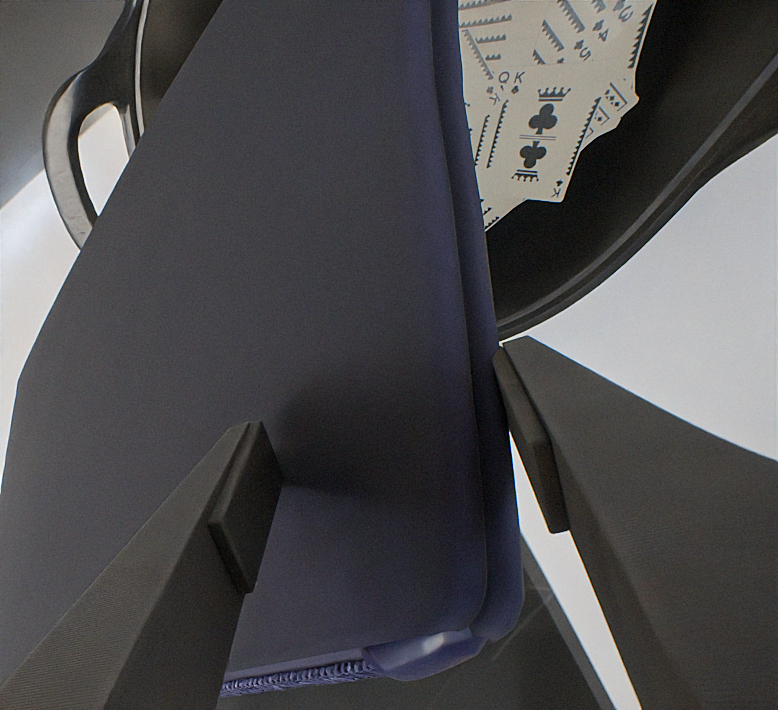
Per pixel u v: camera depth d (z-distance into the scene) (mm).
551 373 74
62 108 305
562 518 67
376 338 96
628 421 58
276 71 147
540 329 396
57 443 249
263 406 119
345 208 111
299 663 100
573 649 523
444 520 78
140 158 232
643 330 379
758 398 383
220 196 158
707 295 361
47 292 480
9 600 266
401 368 90
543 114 304
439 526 79
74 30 377
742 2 279
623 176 308
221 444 101
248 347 129
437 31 112
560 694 552
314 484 101
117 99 314
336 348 104
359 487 92
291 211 126
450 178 99
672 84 294
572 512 62
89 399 221
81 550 196
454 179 99
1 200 450
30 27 382
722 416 393
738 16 279
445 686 586
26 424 323
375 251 101
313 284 114
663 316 372
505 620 77
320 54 131
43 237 457
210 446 133
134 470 169
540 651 533
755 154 329
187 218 174
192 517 79
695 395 390
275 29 154
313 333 111
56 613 206
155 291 184
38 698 57
